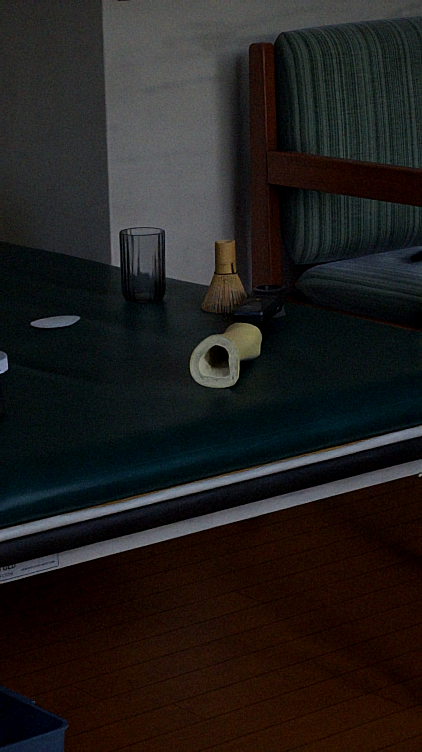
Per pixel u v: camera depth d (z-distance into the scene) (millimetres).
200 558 3583
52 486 2299
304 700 2969
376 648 3157
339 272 3566
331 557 3571
